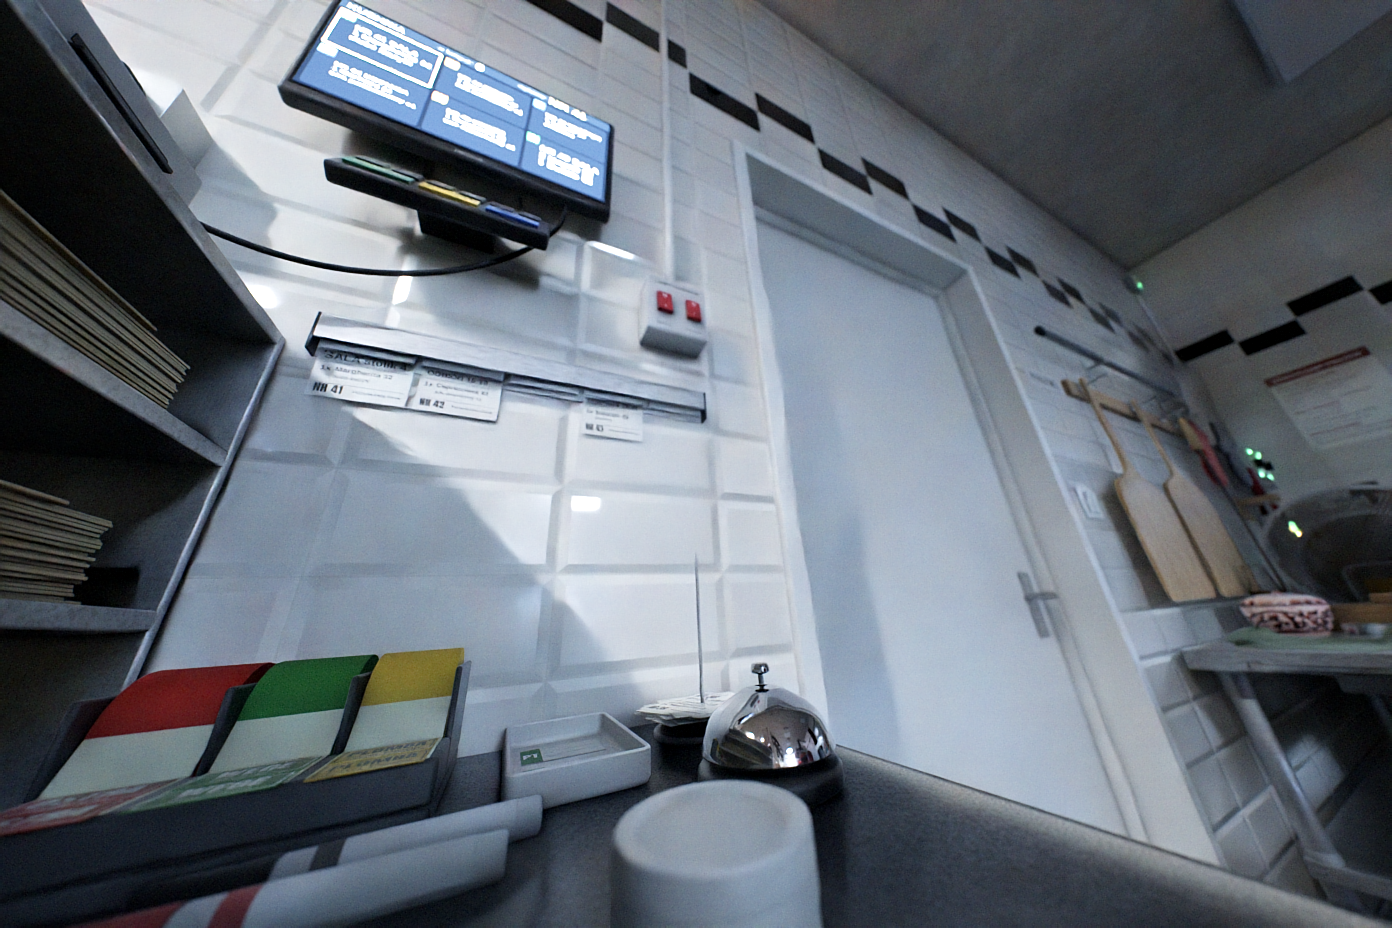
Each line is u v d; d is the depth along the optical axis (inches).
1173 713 33.60
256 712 9.11
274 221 16.67
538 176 21.57
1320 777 41.73
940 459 39.77
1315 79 66.20
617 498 18.84
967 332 49.10
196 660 11.42
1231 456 61.84
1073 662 35.99
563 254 22.85
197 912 5.00
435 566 14.73
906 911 5.00
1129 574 39.56
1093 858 5.76
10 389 8.53
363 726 9.60
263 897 5.22
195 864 6.54
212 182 16.18
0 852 5.85
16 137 8.41
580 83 29.54
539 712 14.49
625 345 22.40
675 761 11.16
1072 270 76.65
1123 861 5.65
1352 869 29.26
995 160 74.94
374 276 17.66
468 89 21.64
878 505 33.13
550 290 21.53
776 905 4.13
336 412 15.14
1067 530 37.87
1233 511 64.25
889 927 4.76
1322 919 4.45
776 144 40.22
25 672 9.77
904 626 29.44
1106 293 82.43
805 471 30.84
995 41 59.09
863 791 8.45
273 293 15.68
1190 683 36.83
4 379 8.23
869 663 26.82
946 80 63.08
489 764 12.05
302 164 18.09
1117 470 48.47
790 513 22.48
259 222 16.40
